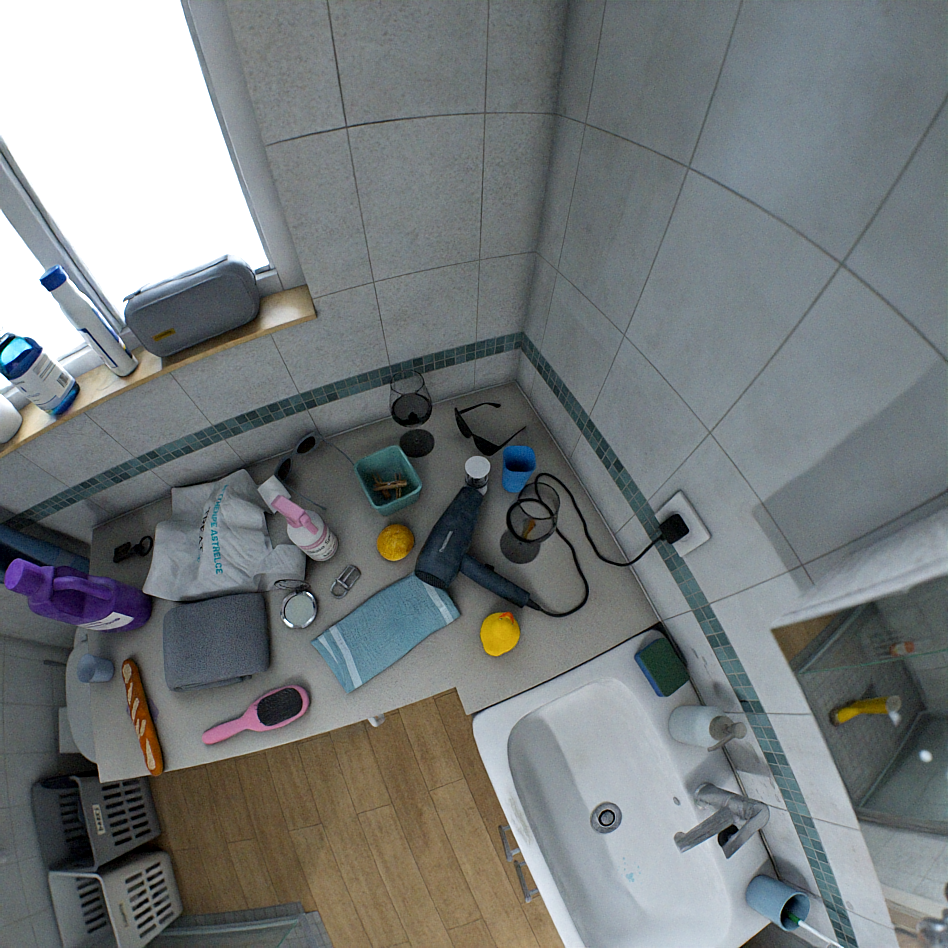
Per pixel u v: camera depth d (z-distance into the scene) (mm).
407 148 408
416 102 356
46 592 443
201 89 309
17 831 611
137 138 321
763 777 437
